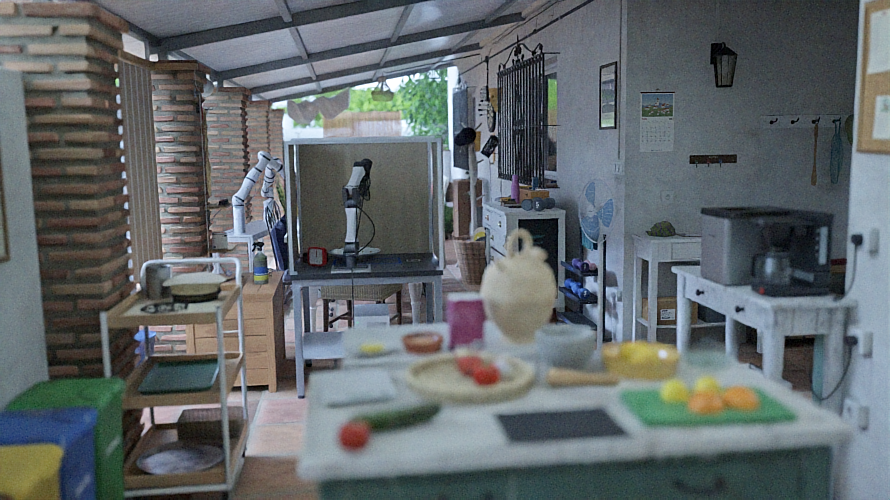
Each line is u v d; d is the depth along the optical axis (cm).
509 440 150.9
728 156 536.6
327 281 440.0
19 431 232.8
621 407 169.2
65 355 310.9
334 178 502.0
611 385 183.0
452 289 767.0
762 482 158.9
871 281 284.2
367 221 507.6
